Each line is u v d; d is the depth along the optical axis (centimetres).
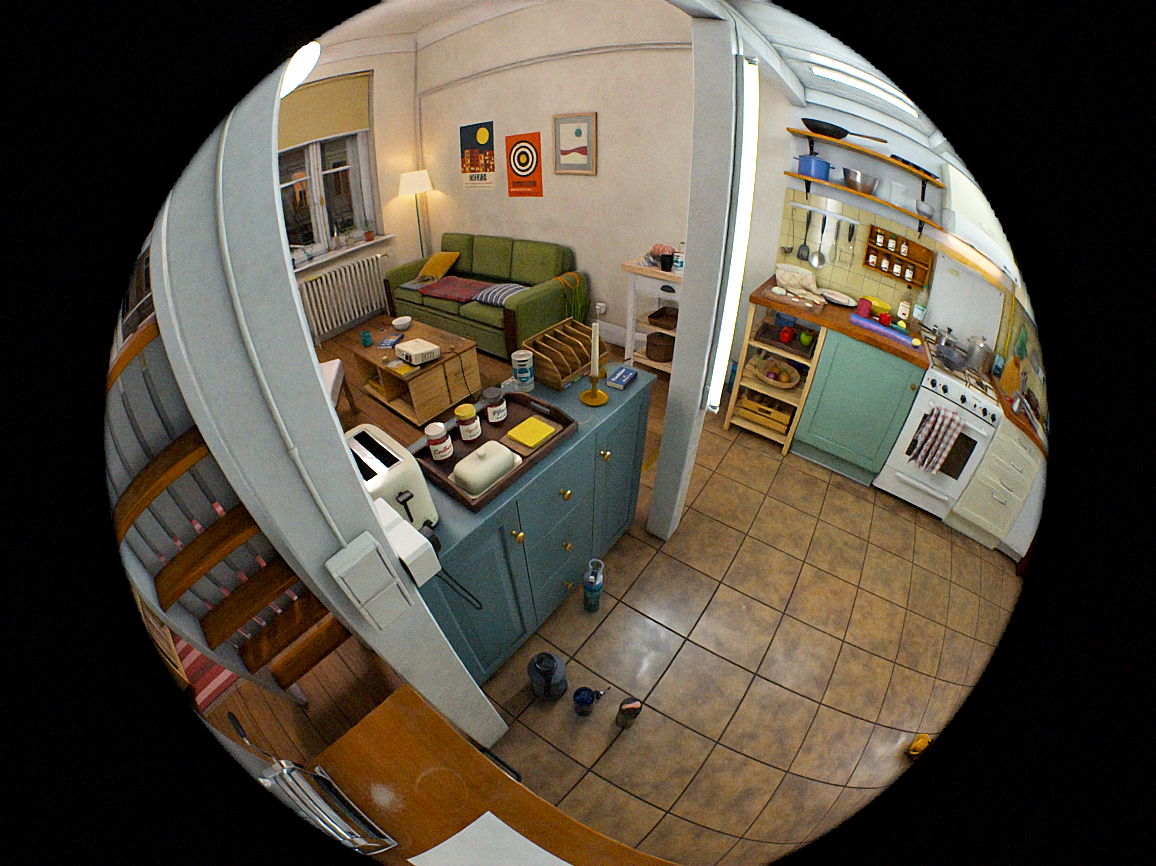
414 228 418.0
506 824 40.6
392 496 77.6
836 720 111.6
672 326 266.0
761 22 70.1
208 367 24.6
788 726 114.9
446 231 411.5
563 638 153.3
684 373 139.9
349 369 329.9
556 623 158.7
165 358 44.0
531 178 312.8
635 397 136.6
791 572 172.6
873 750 93.0
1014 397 127.5
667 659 144.6
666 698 131.5
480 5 205.3
